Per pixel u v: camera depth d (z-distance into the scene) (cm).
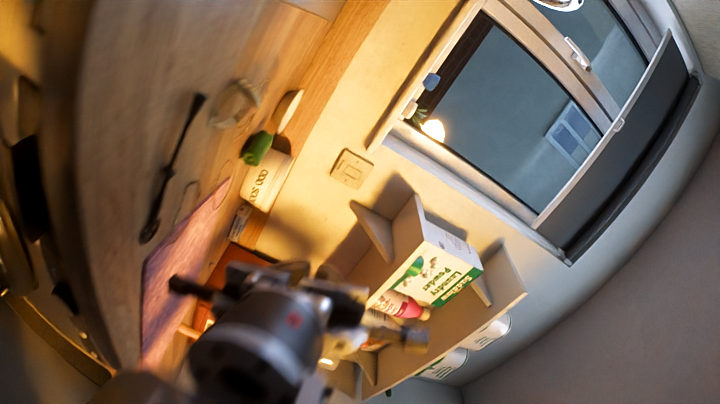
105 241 14.2
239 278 17.5
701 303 49.6
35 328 49.0
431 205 82.0
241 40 21.1
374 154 74.8
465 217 83.7
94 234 12.6
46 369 44.2
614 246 88.8
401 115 83.5
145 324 27.2
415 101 81.1
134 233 18.6
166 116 16.3
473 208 82.0
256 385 10.8
